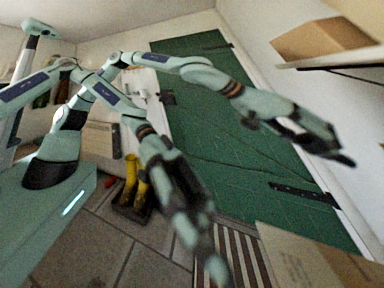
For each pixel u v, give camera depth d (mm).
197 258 159
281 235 332
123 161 1462
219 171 1075
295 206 859
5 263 222
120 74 1985
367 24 226
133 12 1728
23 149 1463
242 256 752
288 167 933
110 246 831
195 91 1400
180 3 1574
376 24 215
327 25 291
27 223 275
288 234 334
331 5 266
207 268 154
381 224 632
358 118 512
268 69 1045
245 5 956
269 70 1036
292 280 259
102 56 2350
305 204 835
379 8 202
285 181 905
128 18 1887
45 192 352
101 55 2374
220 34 1535
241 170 1021
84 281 690
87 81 487
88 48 2655
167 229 910
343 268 273
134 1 1488
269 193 916
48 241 282
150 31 2047
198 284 658
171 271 710
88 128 1753
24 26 539
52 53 2344
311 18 519
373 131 480
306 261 284
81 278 701
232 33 1459
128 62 553
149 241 847
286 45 409
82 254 799
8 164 466
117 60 583
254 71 1230
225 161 1095
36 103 1743
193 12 1807
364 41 256
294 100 883
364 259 284
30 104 1783
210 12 1689
